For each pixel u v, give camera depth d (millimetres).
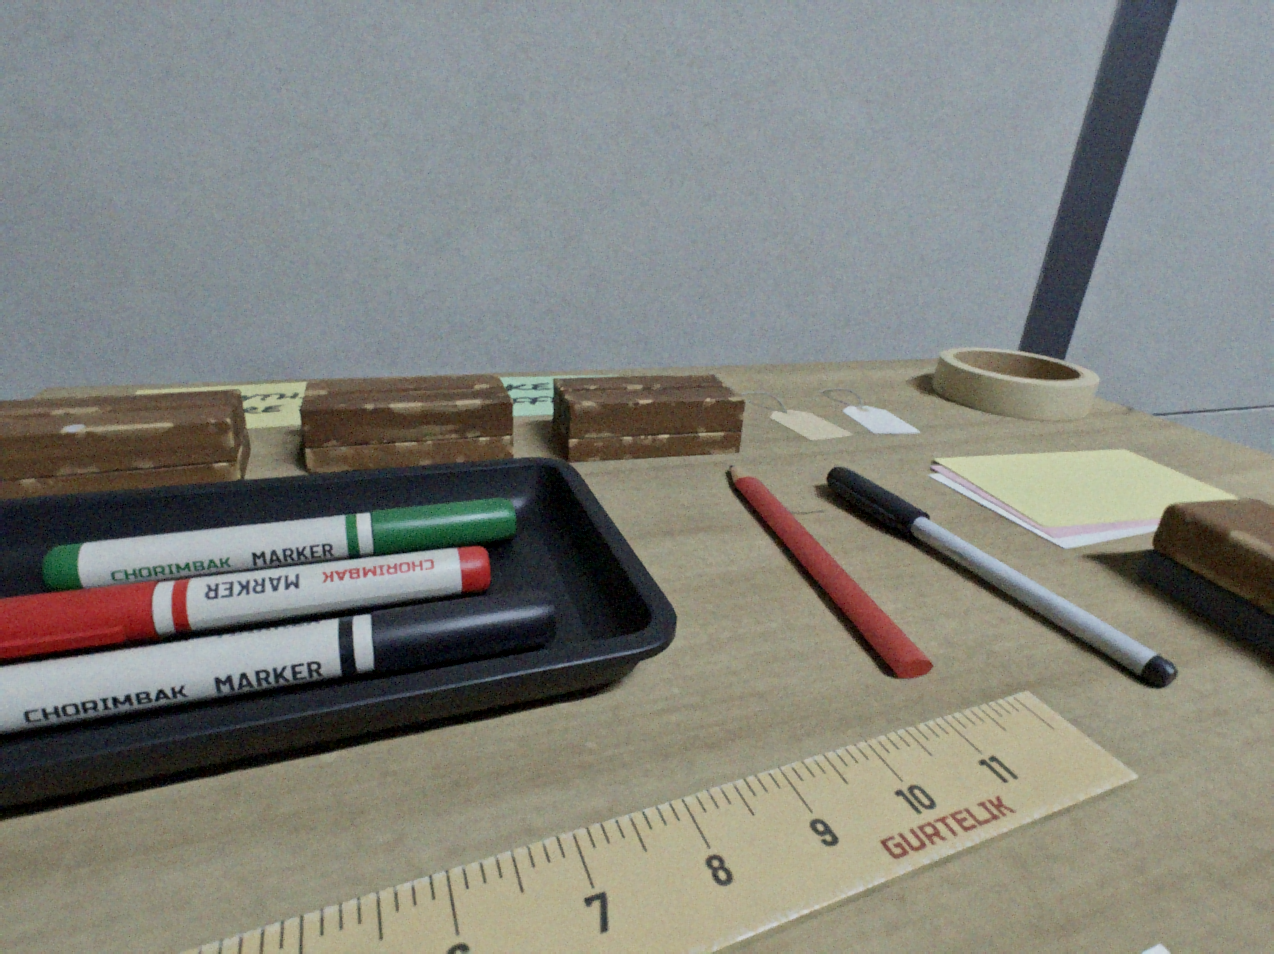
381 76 456
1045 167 661
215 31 419
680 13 501
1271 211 788
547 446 349
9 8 386
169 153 435
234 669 164
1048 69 620
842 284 637
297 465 310
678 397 338
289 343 502
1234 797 167
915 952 128
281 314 492
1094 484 341
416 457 315
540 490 274
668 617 183
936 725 179
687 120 533
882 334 675
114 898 129
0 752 130
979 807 156
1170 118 687
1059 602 227
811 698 190
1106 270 740
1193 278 789
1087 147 664
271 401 383
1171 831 157
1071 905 139
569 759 165
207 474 278
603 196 534
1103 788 163
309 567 199
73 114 413
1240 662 218
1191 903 141
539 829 147
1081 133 657
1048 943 132
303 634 172
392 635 176
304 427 293
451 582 209
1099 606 243
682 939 125
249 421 353
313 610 197
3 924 123
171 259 458
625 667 180
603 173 527
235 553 213
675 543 265
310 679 172
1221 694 203
